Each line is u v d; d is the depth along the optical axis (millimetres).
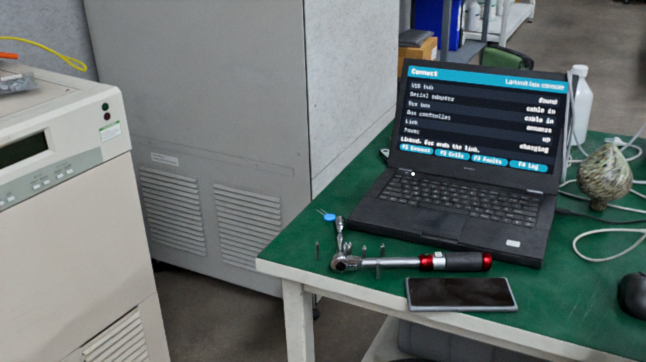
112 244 1319
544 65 4344
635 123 3402
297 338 1141
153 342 1504
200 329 2008
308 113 1656
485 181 1213
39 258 1173
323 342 1941
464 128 1226
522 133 1185
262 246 1925
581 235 1078
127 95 1915
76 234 1233
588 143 1421
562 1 6120
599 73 4162
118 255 1341
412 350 1583
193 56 1730
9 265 1123
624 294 911
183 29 1705
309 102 1642
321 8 1601
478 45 4112
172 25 1716
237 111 1743
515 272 996
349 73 1838
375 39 1968
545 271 997
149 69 1826
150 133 1941
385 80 2118
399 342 1593
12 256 1123
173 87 1814
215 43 1676
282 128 1697
